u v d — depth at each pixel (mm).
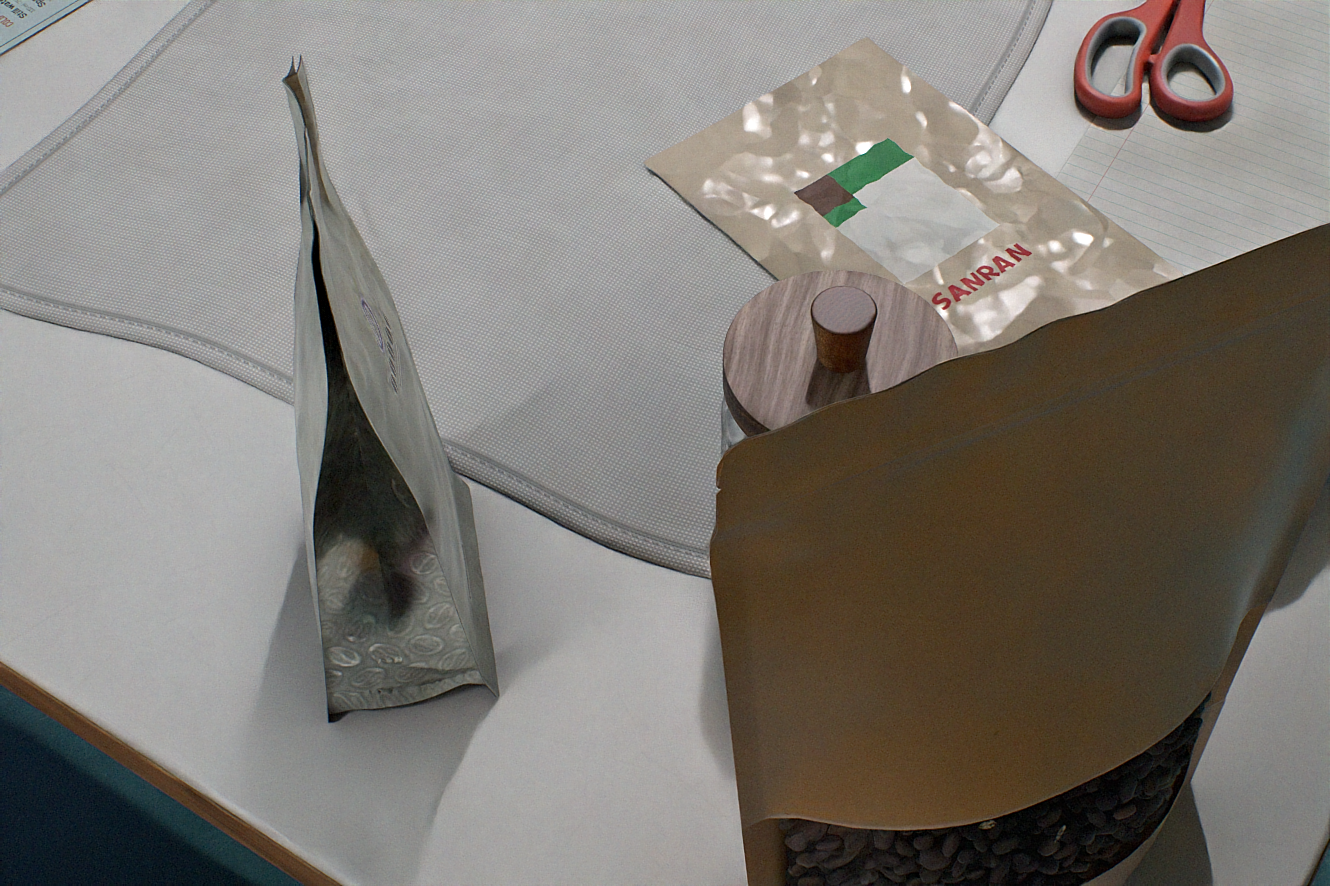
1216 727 701
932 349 686
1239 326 470
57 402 805
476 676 708
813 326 667
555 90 929
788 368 680
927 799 546
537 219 872
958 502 468
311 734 702
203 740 700
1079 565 504
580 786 687
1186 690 568
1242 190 881
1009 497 475
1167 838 673
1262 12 963
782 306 699
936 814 550
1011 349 434
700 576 745
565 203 878
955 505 468
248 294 843
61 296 843
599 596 740
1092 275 846
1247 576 565
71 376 814
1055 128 909
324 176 624
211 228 870
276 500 771
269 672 719
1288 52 943
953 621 497
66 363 819
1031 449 469
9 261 857
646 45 950
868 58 939
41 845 1480
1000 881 583
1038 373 448
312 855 671
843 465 437
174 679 717
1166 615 542
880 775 539
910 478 456
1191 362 475
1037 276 846
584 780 689
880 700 514
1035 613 509
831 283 706
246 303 839
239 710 708
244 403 804
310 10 969
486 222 871
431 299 840
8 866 1469
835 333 658
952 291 840
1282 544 576
